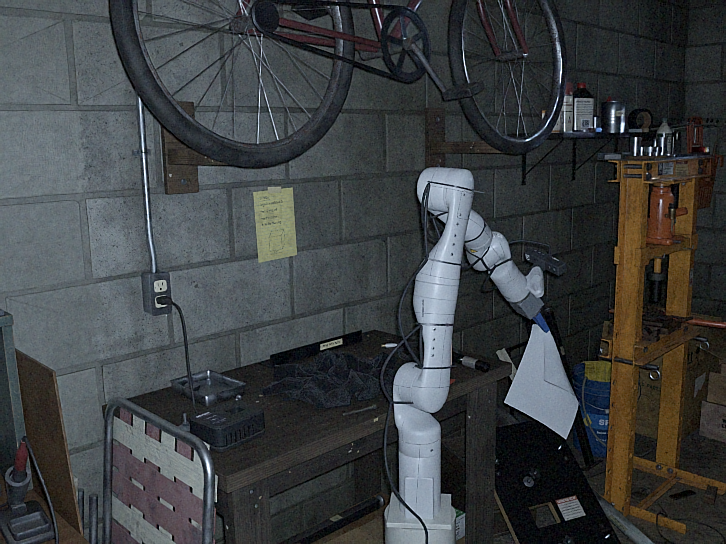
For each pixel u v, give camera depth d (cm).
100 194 167.0
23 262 155.7
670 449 296.5
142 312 177.8
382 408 167.4
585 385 314.5
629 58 344.0
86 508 173.1
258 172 197.8
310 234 213.8
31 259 156.9
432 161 245.9
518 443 254.0
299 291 213.4
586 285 339.1
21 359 130.9
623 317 257.8
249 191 196.3
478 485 200.6
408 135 238.8
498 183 278.4
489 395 198.9
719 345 319.1
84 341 167.9
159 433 155.0
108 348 172.5
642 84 357.1
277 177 202.6
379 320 239.6
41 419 129.2
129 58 131.6
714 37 378.3
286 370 186.8
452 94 179.4
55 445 126.2
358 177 225.6
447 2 244.8
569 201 318.6
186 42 177.2
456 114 256.1
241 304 199.0
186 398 176.3
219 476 135.9
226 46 185.6
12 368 132.6
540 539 229.5
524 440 255.4
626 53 341.2
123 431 163.8
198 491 140.9
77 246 164.0
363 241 230.2
